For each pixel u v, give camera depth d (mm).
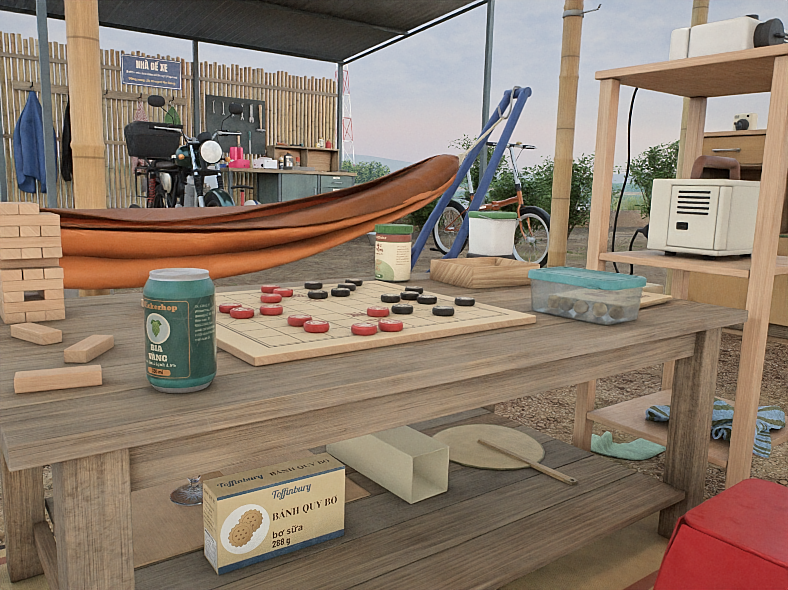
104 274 1497
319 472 1015
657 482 1289
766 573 833
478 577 957
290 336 859
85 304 1101
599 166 1538
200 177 5346
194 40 7422
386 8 6750
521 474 1307
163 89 7357
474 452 1400
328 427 752
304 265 5525
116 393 651
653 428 1522
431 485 1241
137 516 1094
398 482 1193
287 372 740
